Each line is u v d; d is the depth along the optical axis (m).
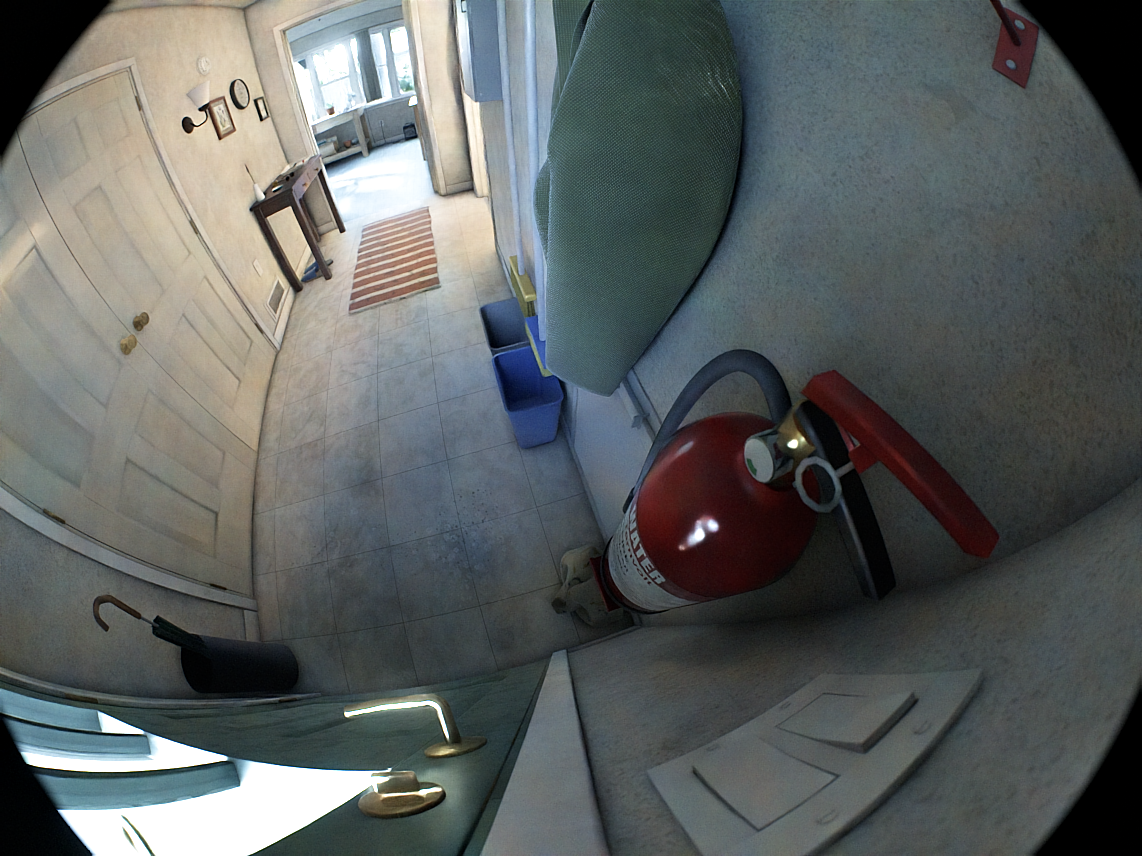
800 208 0.206
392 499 1.384
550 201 0.350
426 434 1.536
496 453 1.495
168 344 0.860
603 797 0.120
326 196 2.195
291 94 1.373
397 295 2.007
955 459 0.138
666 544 0.240
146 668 0.408
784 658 0.222
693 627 0.628
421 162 3.408
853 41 0.078
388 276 2.125
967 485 0.130
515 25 0.544
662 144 0.262
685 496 0.226
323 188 2.122
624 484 0.846
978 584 0.104
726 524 0.208
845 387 0.141
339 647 1.072
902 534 0.189
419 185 2.973
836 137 0.142
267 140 1.481
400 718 0.467
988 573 0.103
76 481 0.352
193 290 1.004
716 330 0.377
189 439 0.960
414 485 1.418
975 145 0.055
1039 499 0.074
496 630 1.152
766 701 0.163
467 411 1.595
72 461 0.342
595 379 0.581
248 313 1.501
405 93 3.625
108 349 0.517
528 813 0.103
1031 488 0.081
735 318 0.338
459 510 1.371
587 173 0.306
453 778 0.182
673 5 0.138
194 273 0.998
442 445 1.510
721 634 0.441
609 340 0.498
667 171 0.284
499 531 1.334
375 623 1.135
